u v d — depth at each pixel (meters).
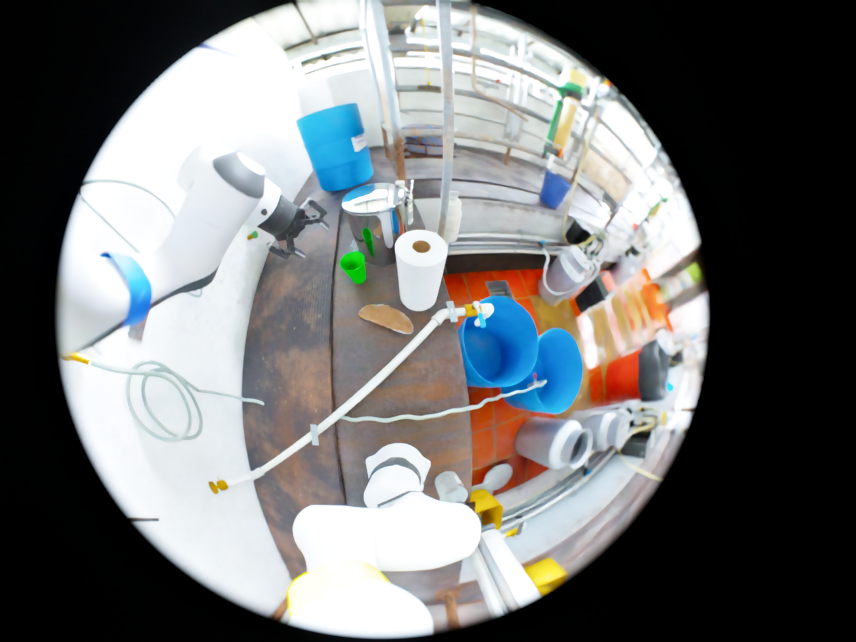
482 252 1.227
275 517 0.268
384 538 0.078
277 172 0.816
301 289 0.668
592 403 0.696
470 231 1.110
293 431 0.450
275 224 0.250
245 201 0.118
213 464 0.242
